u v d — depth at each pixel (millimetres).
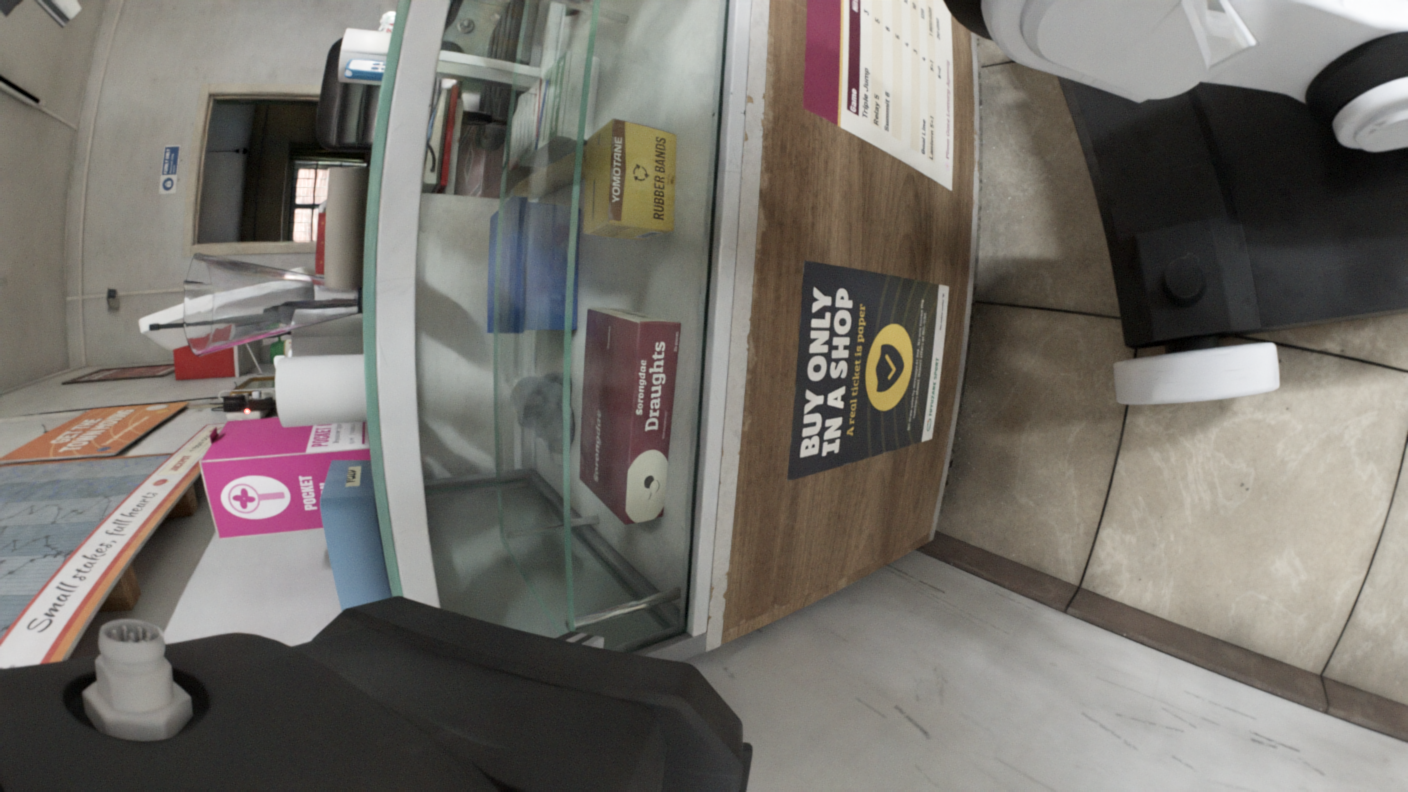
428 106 234
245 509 391
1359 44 95
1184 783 236
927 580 643
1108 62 161
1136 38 139
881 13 442
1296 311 257
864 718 392
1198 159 305
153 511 435
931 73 515
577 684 95
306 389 315
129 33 1239
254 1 1708
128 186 1548
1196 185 313
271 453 404
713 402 403
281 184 4453
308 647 78
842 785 317
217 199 3346
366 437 487
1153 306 355
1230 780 215
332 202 254
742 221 385
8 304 898
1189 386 339
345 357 346
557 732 75
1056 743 327
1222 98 278
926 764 330
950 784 306
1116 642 456
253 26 1765
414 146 235
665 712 92
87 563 286
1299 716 239
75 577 258
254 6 1720
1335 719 205
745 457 437
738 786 89
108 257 1556
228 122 3241
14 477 412
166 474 548
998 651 475
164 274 1825
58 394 999
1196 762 251
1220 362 313
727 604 463
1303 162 225
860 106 445
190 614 358
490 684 88
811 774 330
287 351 1847
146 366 1668
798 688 435
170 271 1847
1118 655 432
